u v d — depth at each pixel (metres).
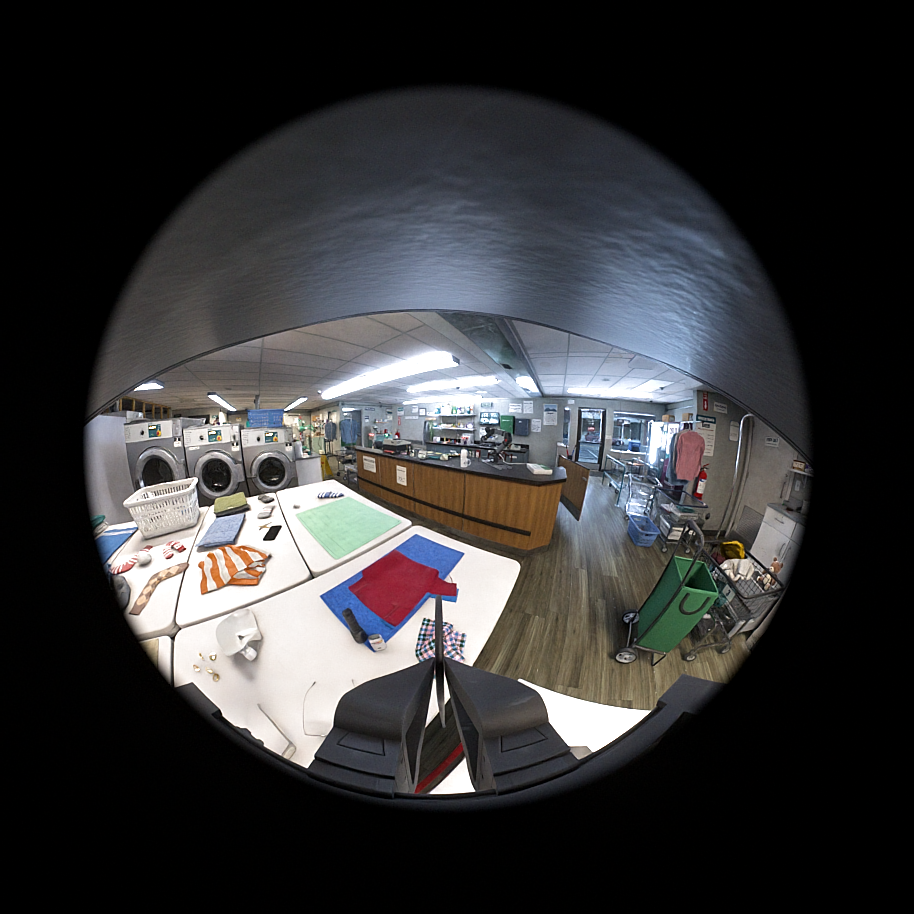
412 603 0.442
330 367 2.395
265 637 0.187
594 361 2.121
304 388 3.570
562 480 1.589
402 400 7.221
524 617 0.968
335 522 0.896
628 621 0.590
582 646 0.597
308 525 0.811
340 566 0.580
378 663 0.244
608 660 0.415
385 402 7.779
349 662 0.226
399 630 0.357
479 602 0.473
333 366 2.370
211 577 0.230
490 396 5.783
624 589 0.922
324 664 0.197
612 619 0.702
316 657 0.207
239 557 0.381
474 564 0.667
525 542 1.689
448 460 2.449
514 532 1.739
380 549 0.733
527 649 0.699
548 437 3.634
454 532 2.205
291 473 1.927
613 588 0.986
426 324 1.428
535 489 1.604
